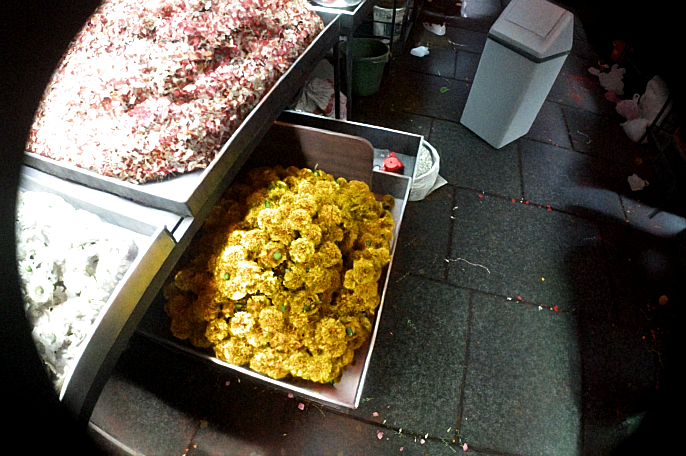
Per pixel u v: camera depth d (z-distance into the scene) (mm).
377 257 703
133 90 540
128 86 528
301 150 855
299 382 656
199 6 651
